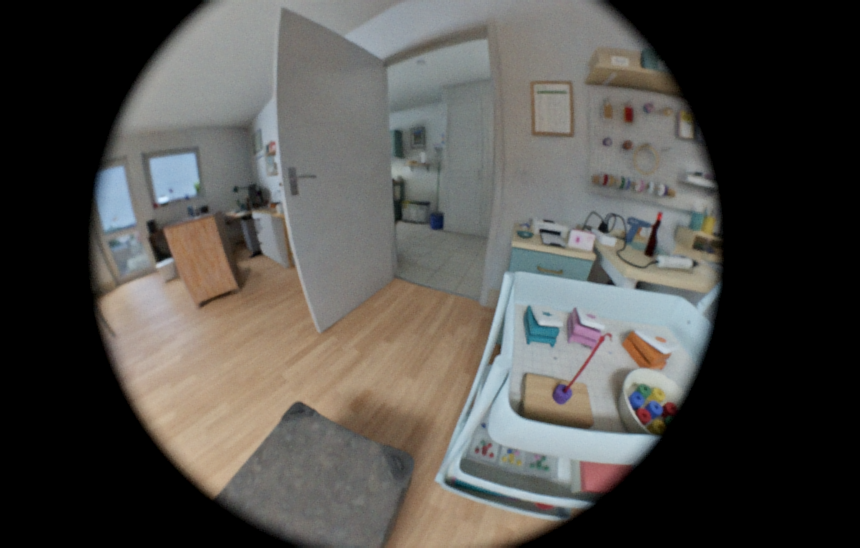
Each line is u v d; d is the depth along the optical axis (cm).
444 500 35.0
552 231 81.6
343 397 76.6
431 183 395.3
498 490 19.5
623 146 58.0
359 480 26.8
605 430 10.6
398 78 224.3
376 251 158.1
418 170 401.0
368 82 112.4
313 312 111.4
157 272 194.9
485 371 44.6
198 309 126.7
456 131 271.3
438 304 148.7
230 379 73.5
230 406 59.2
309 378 85.0
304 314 137.3
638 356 16.2
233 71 125.3
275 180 274.8
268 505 17.0
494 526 24.0
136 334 76.3
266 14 73.0
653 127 45.6
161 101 104.9
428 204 397.2
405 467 30.1
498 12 65.6
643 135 50.6
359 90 108.2
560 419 12.8
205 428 44.3
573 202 87.9
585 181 80.3
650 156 51.7
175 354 75.8
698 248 39.3
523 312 33.7
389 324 129.1
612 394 14.1
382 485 26.1
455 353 102.1
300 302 152.2
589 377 17.7
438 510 32.0
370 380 87.0
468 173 285.0
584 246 64.7
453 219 326.1
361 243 141.3
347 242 129.1
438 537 23.5
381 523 18.0
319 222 107.0
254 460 25.8
